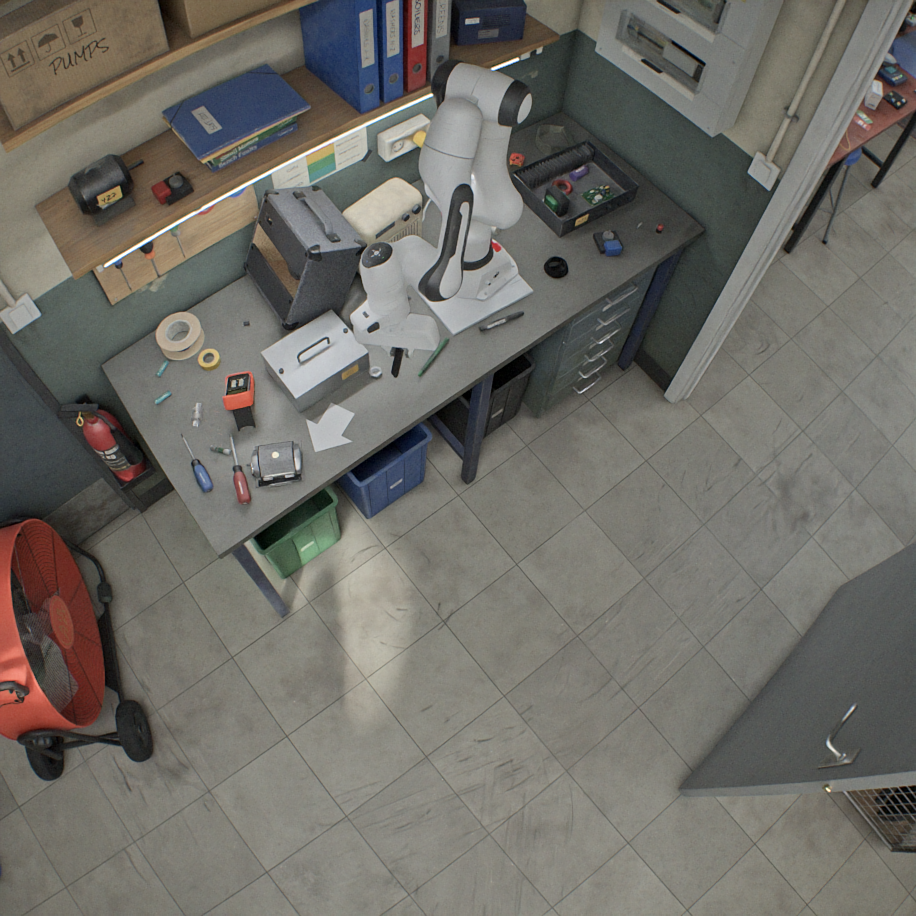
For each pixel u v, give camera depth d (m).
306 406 1.866
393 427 1.865
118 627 2.445
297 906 2.092
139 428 1.835
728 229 2.127
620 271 2.109
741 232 2.088
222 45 1.397
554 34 1.677
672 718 2.400
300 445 1.828
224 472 1.795
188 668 2.403
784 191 1.839
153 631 2.448
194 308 1.996
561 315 2.031
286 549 2.337
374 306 1.594
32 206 1.382
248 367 1.922
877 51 1.380
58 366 1.800
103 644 2.377
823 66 1.500
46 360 1.752
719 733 2.380
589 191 2.233
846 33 1.386
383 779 2.286
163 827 2.169
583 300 2.057
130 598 2.492
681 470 2.793
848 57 1.413
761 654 2.501
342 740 2.334
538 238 2.146
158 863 2.116
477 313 2.007
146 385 1.888
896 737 1.242
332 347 1.866
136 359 1.921
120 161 1.310
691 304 2.486
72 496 2.316
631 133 2.214
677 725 2.390
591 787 2.297
